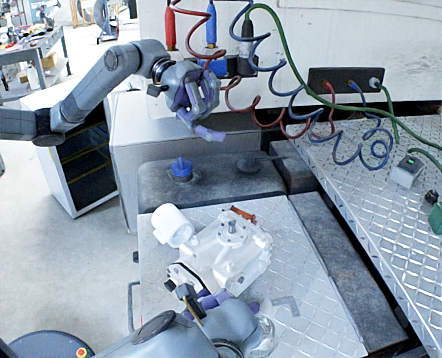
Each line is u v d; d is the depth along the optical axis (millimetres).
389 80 1336
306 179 1172
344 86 1287
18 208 2483
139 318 1759
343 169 1076
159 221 932
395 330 705
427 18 1172
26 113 883
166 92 691
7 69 4832
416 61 1299
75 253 2129
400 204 928
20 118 864
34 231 2284
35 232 2276
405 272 732
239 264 738
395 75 1326
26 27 4276
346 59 1245
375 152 1160
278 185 1175
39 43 3442
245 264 736
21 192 2646
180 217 925
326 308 775
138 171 1272
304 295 808
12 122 842
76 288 1906
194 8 1039
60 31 4344
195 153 1434
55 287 1904
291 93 958
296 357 677
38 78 3558
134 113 1561
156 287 838
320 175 1083
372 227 860
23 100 2094
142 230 1001
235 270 725
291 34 1150
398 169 985
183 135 1385
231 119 1494
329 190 1031
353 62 1258
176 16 1045
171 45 1005
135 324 1728
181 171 1161
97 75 724
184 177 1183
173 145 1390
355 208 923
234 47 1146
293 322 749
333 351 682
